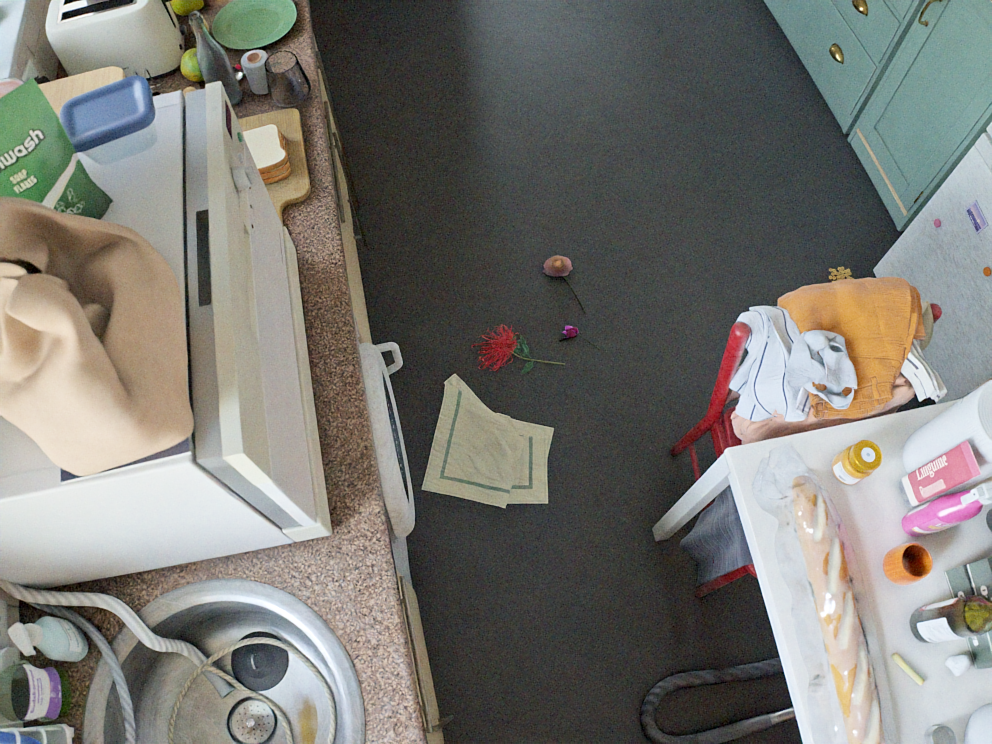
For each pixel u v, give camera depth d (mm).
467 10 2933
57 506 763
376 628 1079
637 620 1938
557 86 2741
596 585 1979
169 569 1116
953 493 1191
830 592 1205
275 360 992
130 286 678
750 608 1943
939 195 1936
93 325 659
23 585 1045
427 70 2786
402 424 2181
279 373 1002
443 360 2266
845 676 1147
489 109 2694
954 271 1943
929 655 1196
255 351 883
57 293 574
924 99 2161
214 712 1169
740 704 1839
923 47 2099
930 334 1445
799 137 2634
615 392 2215
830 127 2657
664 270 2392
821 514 1262
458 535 2042
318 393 1239
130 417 632
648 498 2078
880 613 1230
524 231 2461
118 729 1058
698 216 2482
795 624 1228
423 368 2256
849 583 1211
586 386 2224
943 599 1236
